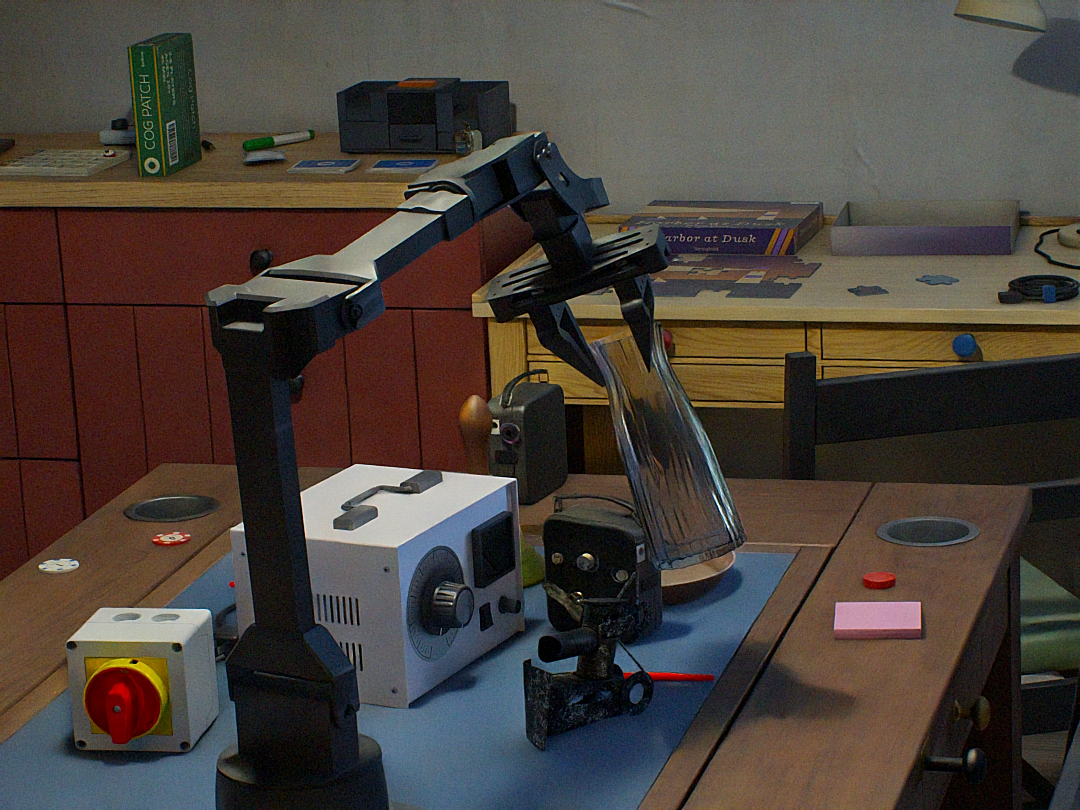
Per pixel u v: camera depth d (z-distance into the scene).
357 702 2.369
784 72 4.612
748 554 3.105
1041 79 4.517
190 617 2.685
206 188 4.450
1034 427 4.661
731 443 4.792
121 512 3.355
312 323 2.278
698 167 4.686
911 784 2.534
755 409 4.767
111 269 4.545
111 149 4.623
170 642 2.626
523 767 2.580
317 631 2.358
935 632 2.852
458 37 4.728
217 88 4.851
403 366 4.468
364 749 2.409
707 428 4.795
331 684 2.344
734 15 4.609
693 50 4.639
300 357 2.292
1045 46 4.503
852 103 4.599
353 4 4.756
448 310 4.428
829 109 4.610
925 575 3.013
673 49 4.646
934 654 2.795
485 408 3.034
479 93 4.519
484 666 2.824
